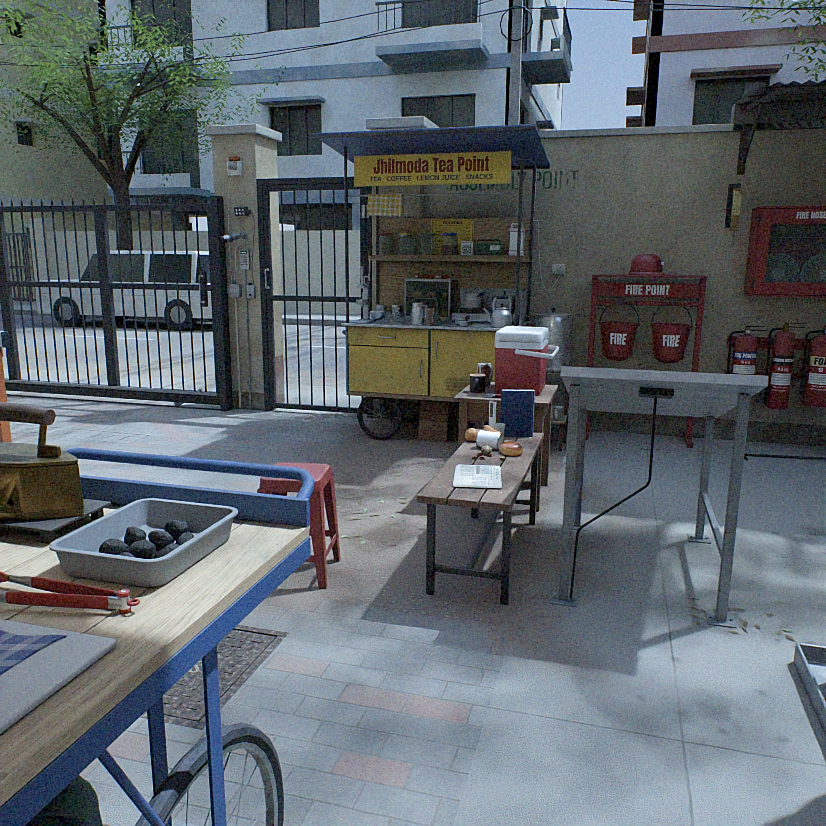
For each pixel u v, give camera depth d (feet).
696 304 16.840
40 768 2.290
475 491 9.044
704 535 11.578
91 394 21.940
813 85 12.847
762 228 16.020
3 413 4.044
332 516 10.416
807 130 16.089
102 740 2.564
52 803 3.733
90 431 18.206
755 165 16.503
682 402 9.812
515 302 15.915
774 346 16.724
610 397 9.959
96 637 2.890
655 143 16.973
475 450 10.983
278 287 21.169
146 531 4.079
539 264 18.247
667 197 17.135
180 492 4.384
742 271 17.016
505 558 9.106
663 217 17.246
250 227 19.825
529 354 12.515
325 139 15.728
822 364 16.284
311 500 9.467
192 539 3.574
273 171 20.409
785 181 16.404
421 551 10.881
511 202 18.129
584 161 17.474
